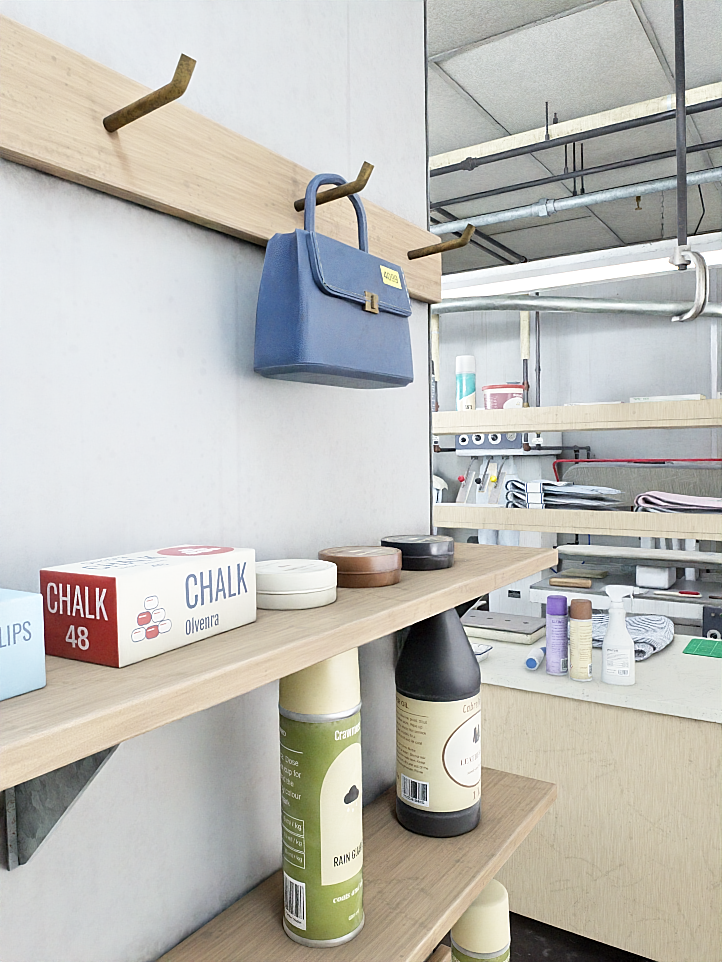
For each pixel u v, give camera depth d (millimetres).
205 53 572
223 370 594
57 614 387
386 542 680
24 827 432
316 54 694
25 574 450
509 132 2718
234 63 600
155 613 389
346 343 574
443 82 2345
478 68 2232
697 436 4681
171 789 551
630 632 2590
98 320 493
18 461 446
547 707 2132
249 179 585
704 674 2149
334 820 542
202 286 574
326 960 530
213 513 587
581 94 2350
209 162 548
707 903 1899
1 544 437
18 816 435
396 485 828
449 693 693
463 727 700
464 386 2348
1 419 436
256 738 632
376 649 795
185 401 560
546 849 2149
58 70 440
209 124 547
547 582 4276
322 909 543
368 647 782
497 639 2583
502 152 2491
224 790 599
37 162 434
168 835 549
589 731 2064
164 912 545
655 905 1975
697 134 2729
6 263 437
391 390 816
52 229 463
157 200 508
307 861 543
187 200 530
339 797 543
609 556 4109
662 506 1958
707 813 1893
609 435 4998
